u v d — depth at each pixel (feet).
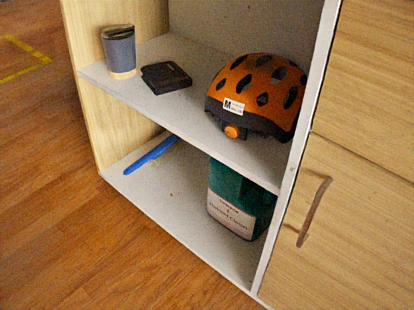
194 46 3.214
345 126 1.333
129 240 3.430
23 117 5.056
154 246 3.386
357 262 1.653
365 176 1.378
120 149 3.766
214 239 3.059
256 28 2.739
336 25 1.172
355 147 1.347
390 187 1.312
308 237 1.831
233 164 1.996
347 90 1.248
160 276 3.129
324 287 1.949
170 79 2.551
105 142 3.529
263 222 2.912
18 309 2.782
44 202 3.770
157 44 3.243
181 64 2.916
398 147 1.205
